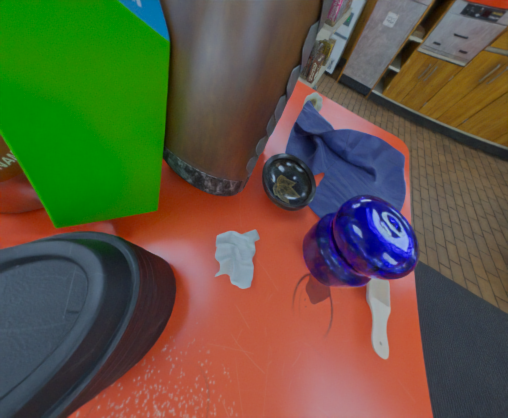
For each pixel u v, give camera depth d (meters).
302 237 0.223
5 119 0.089
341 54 2.685
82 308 0.084
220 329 0.156
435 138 2.400
